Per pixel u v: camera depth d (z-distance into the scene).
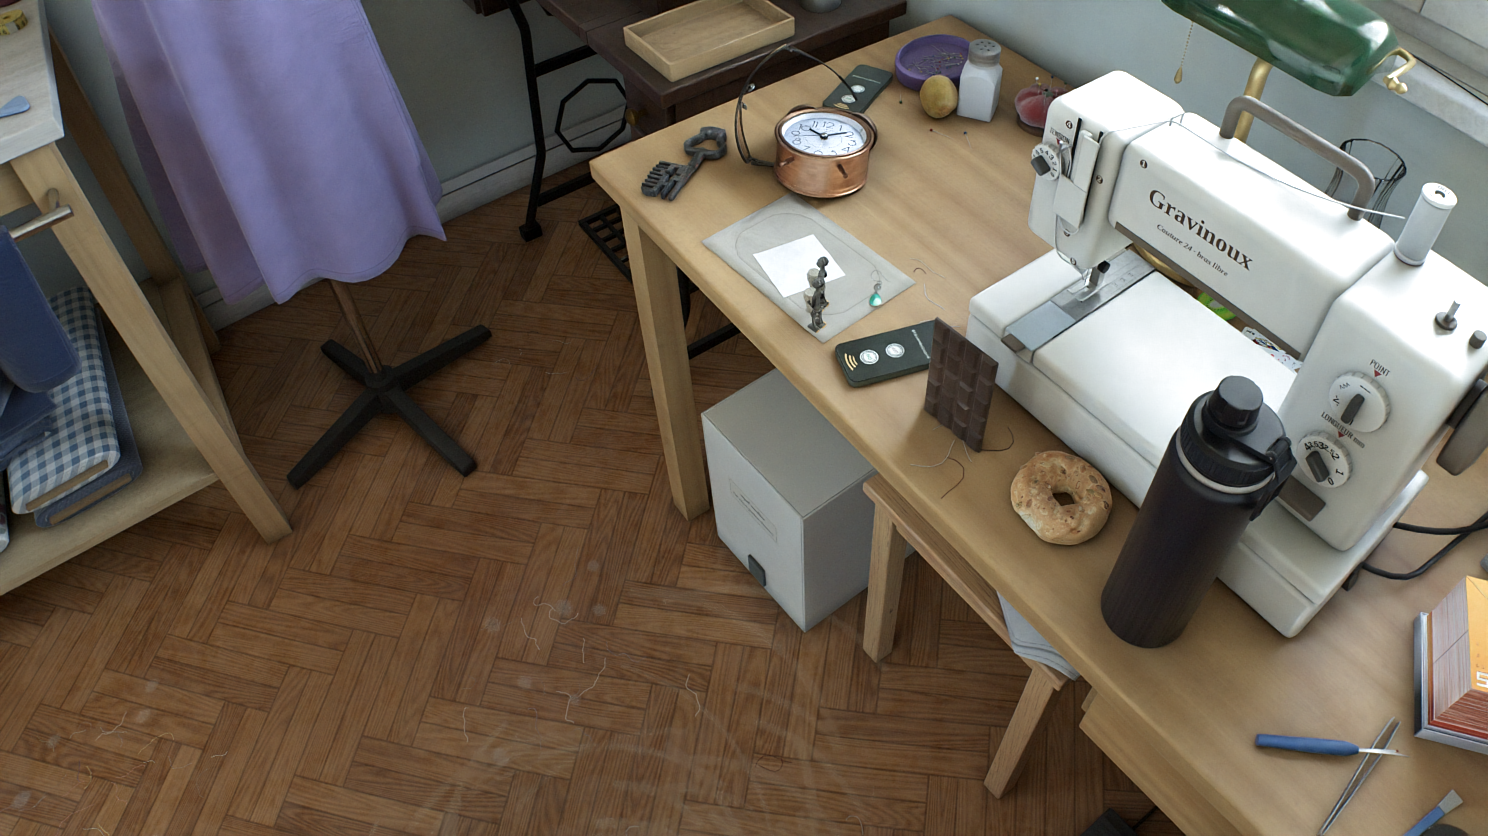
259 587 1.581
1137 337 0.877
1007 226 1.110
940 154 1.201
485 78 2.101
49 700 1.408
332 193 1.343
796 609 1.530
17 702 1.402
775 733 1.442
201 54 1.134
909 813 1.357
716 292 1.039
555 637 1.544
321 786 1.350
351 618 1.551
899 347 0.971
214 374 1.657
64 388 1.469
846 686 1.496
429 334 2.002
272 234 1.349
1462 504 0.847
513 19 2.058
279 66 1.189
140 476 1.472
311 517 1.686
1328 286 0.640
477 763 1.393
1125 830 1.287
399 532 1.671
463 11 1.970
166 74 1.163
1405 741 0.694
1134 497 0.839
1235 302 0.715
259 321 2.025
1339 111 1.010
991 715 1.462
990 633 1.558
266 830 1.296
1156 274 0.934
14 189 1.049
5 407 1.146
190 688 1.443
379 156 1.421
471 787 1.366
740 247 1.080
